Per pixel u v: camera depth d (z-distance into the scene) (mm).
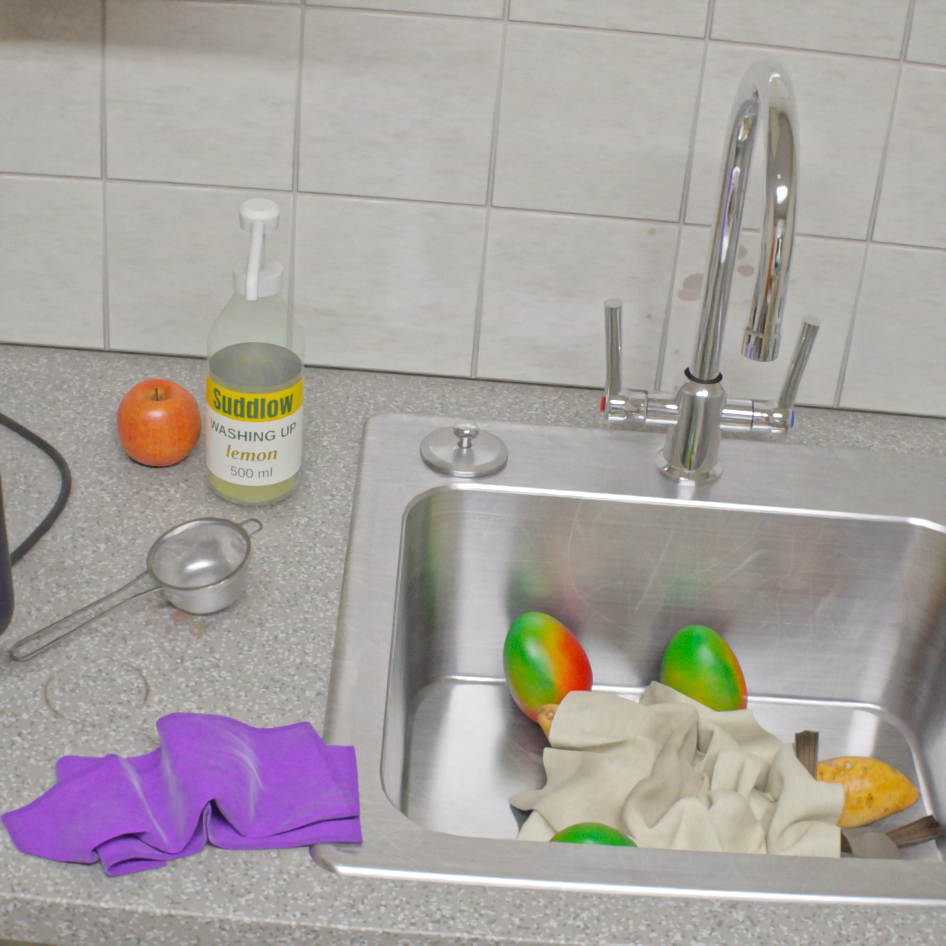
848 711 1430
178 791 1006
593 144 1381
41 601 1189
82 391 1425
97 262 1440
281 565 1247
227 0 1326
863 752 1388
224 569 1238
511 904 991
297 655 1165
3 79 1357
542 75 1352
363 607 1210
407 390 1467
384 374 1486
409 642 1371
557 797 1259
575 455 1398
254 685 1135
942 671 1366
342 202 1410
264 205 1213
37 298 1457
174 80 1358
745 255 1427
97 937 976
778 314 1103
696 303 1450
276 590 1222
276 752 1075
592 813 1257
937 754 1348
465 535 1369
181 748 1021
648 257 1430
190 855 1002
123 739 1080
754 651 1415
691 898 1005
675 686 1358
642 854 1029
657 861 1025
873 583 1385
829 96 1355
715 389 1342
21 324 1470
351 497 1327
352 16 1330
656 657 1419
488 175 1396
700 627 1364
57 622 1151
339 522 1298
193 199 1410
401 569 1257
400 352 1479
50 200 1411
